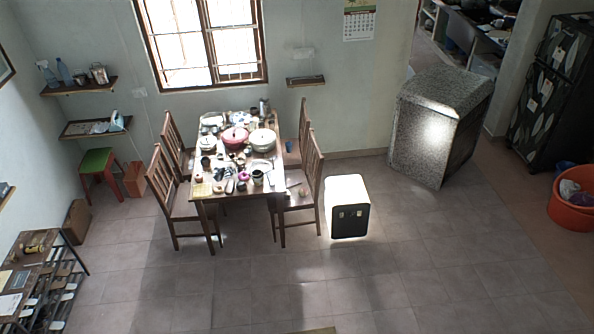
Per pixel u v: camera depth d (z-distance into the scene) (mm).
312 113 3960
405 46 3578
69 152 3751
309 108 3918
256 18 3391
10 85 2979
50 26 3190
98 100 3656
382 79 3778
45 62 3252
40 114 3334
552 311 2859
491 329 2780
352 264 3265
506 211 3627
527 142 3925
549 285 3022
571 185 3398
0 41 2913
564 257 3210
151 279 3255
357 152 4337
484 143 4430
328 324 2872
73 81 3467
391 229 3533
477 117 3723
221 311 2997
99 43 3314
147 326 2934
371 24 3405
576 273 3090
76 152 3885
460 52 5934
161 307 3050
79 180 3891
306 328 2857
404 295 3020
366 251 3360
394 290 3058
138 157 4124
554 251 3260
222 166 3185
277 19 3316
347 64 3643
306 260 3321
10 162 2895
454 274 3141
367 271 3205
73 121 3754
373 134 4203
